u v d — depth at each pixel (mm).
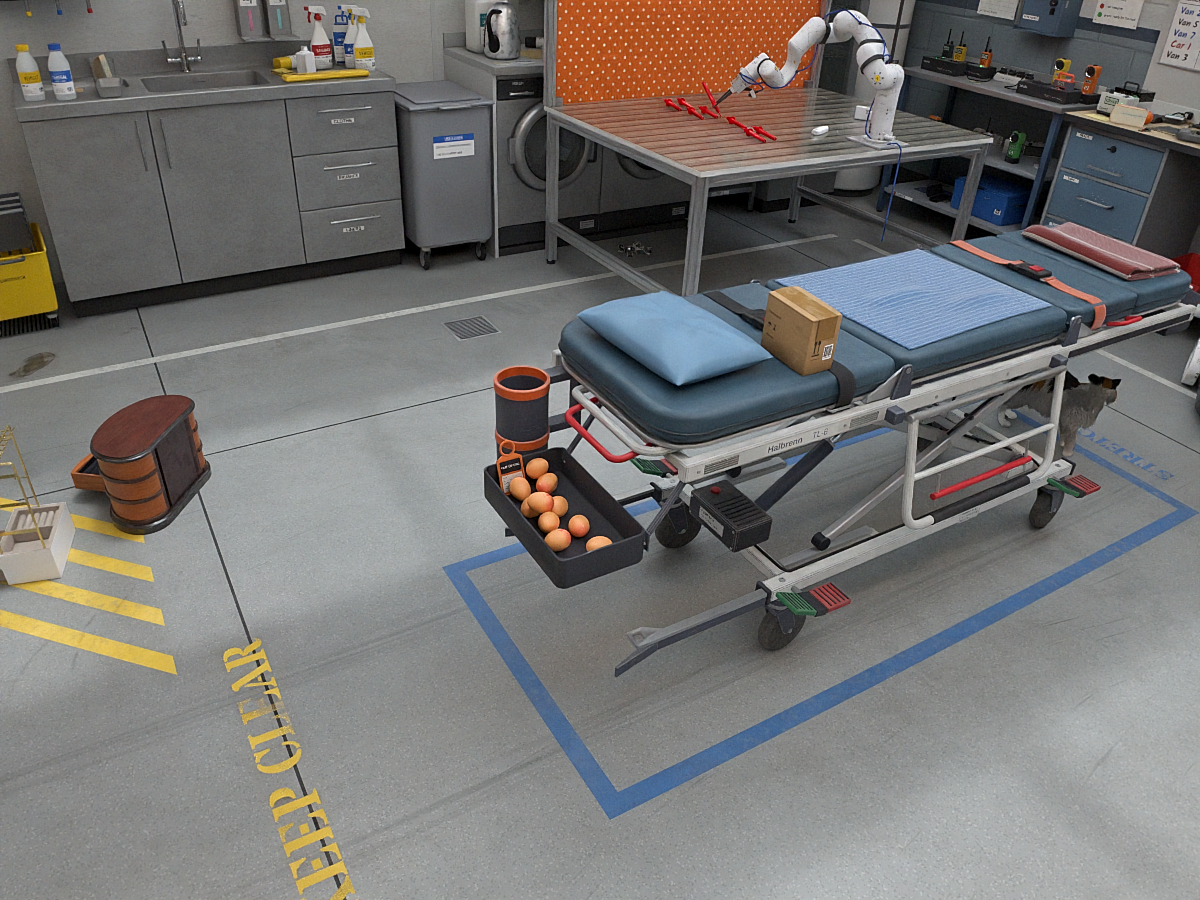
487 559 2515
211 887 1655
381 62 4300
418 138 3931
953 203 5088
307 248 4033
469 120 4009
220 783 1852
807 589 2467
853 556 2215
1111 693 2177
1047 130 4908
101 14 3604
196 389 3253
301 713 2022
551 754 1961
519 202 4421
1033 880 1741
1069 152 4237
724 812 1854
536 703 2082
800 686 2163
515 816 1824
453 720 2028
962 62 4878
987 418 3336
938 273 2359
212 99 3501
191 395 3215
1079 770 1975
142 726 1964
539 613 2340
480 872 1715
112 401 3155
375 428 3078
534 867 1729
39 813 1762
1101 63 4544
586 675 2164
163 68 3811
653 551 2579
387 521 2641
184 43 3819
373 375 3401
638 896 1688
